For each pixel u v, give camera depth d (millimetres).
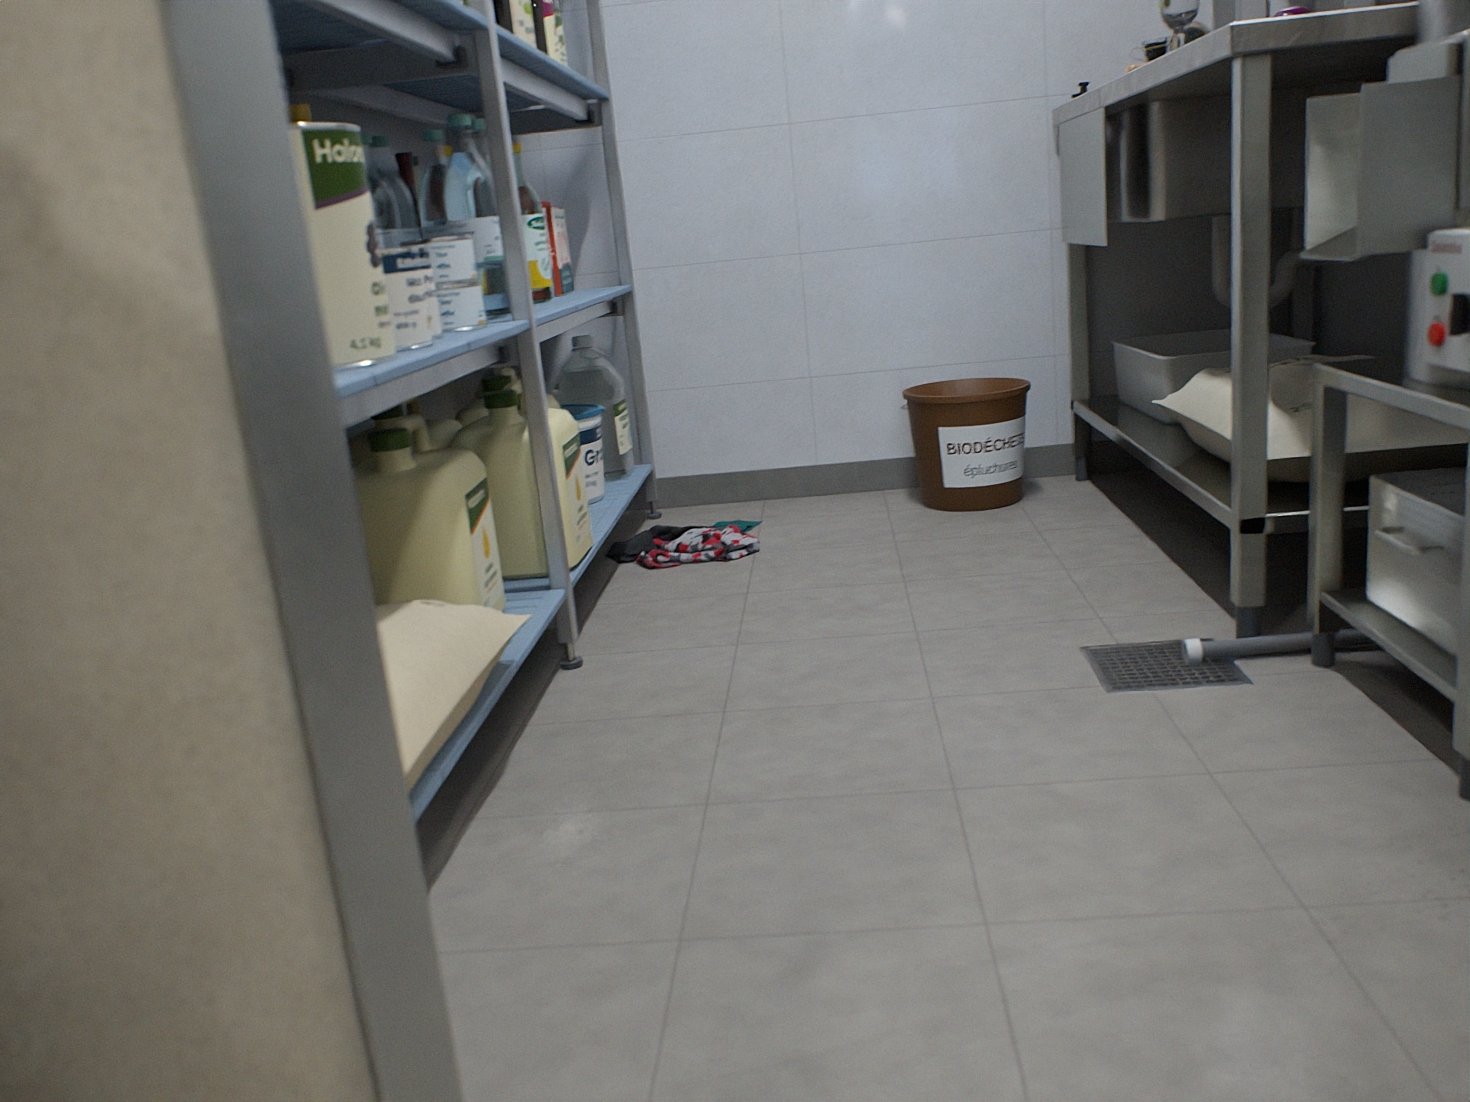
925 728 1692
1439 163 1328
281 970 742
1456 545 1423
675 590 2467
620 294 2795
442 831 1530
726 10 2910
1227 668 1799
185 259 635
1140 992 1091
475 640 1497
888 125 2955
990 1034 1056
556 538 2012
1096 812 1416
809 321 3085
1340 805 1378
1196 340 2912
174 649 692
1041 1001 1092
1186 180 2439
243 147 662
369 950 745
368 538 1714
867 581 2399
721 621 2243
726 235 3043
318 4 1331
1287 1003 1057
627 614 2341
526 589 2073
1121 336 3050
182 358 649
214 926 736
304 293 725
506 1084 1053
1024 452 3130
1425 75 1356
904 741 1657
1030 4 2869
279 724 700
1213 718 1633
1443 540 1452
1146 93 2169
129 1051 763
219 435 658
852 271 3047
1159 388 2594
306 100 2138
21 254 640
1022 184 2972
